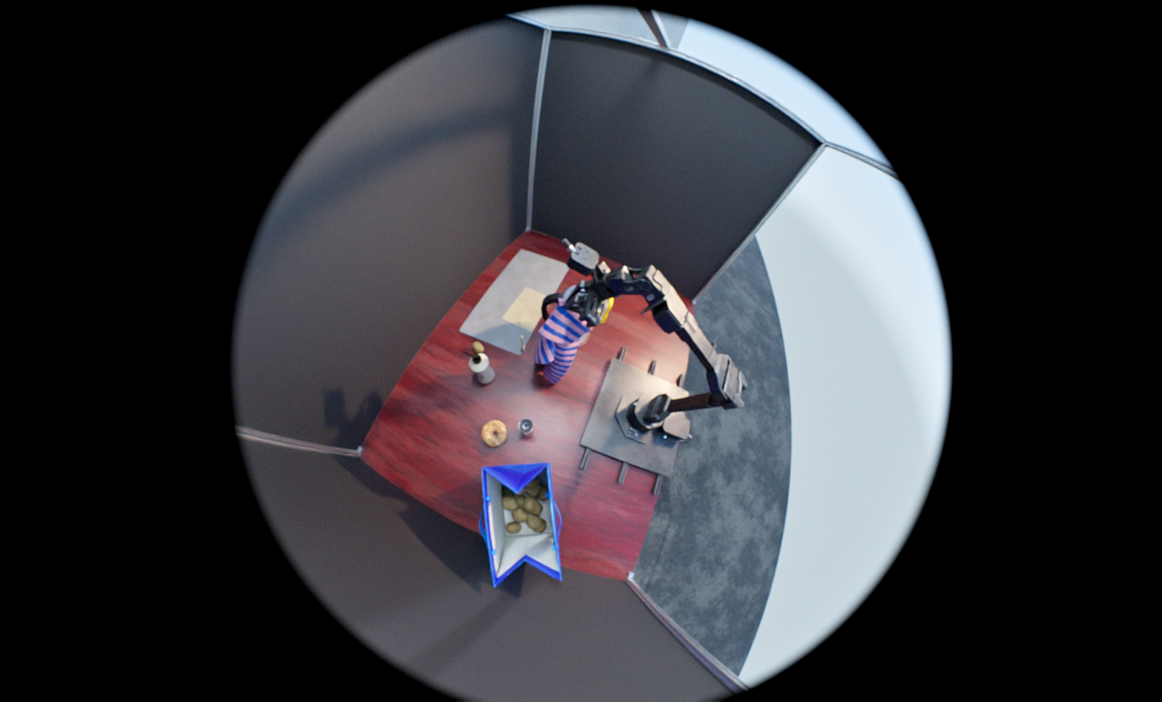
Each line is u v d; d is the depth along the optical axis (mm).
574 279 1113
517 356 878
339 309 381
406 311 637
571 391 870
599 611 377
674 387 950
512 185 839
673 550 1328
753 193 655
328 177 206
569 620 313
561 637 252
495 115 490
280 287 211
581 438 804
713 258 988
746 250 3595
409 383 729
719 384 435
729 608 1143
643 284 371
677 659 223
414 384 733
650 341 1055
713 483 1608
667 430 803
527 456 736
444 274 749
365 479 465
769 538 1469
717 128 512
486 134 521
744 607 1151
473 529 591
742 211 738
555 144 753
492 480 504
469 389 781
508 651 182
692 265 1073
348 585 140
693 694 131
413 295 639
